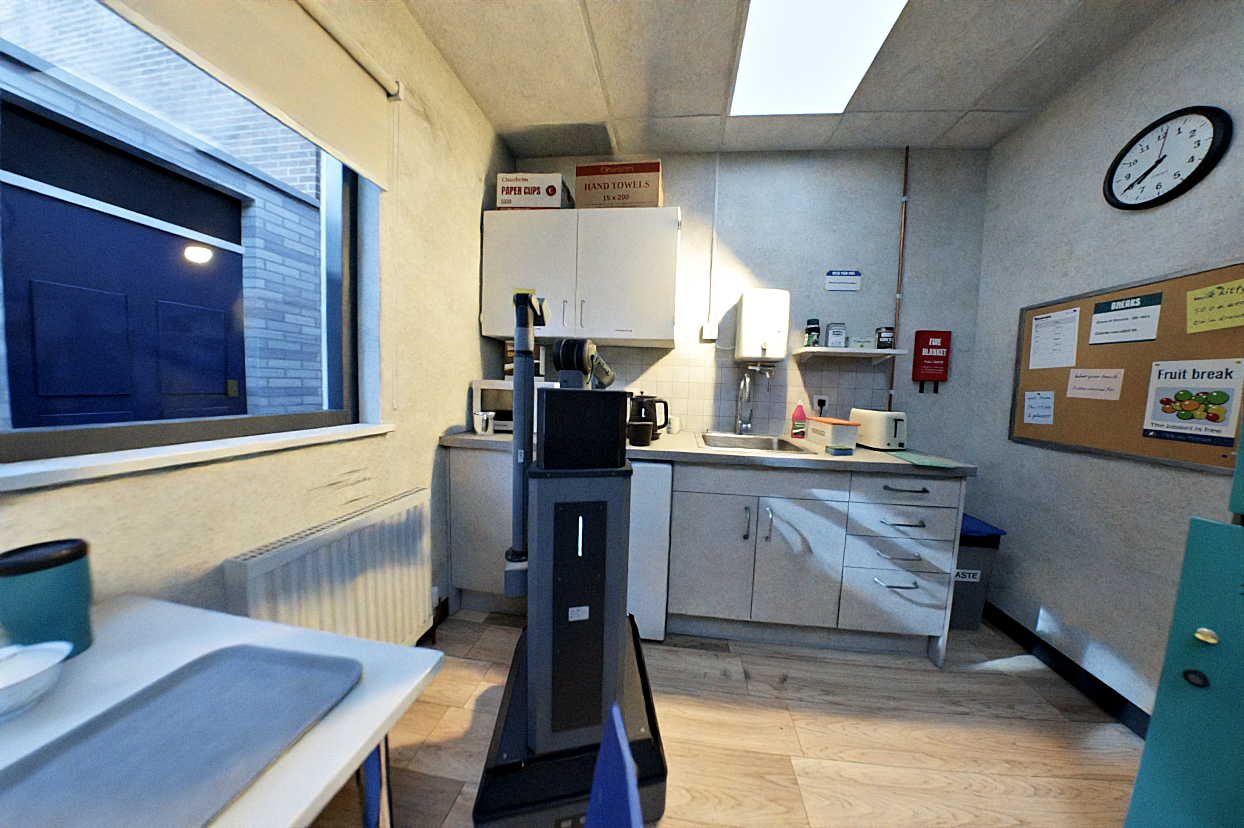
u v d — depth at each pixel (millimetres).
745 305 1649
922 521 1248
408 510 1138
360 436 1044
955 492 1233
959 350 1734
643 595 1342
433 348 1348
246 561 692
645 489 1316
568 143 1778
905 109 1459
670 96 1457
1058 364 1305
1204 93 902
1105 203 1163
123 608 524
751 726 1040
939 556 1252
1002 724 1041
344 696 412
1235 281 842
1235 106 841
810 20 1089
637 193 1577
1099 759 918
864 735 1014
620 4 1094
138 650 447
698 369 1872
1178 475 951
